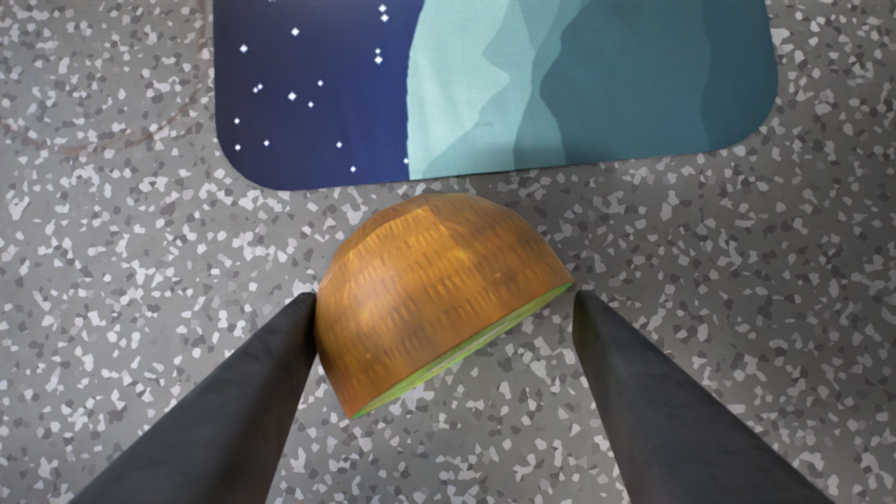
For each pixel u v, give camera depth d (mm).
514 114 177
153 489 81
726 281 167
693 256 169
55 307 176
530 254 124
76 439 170
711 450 87
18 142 184
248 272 175
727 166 172
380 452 165
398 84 180
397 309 117
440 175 175
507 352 167
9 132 185
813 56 176
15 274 178
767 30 177
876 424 160
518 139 175
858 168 170
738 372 163
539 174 174
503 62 179
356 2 185
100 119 184
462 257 118
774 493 79
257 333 123
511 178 175
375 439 166
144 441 91
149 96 184
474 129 177
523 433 164
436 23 182
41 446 170
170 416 97
